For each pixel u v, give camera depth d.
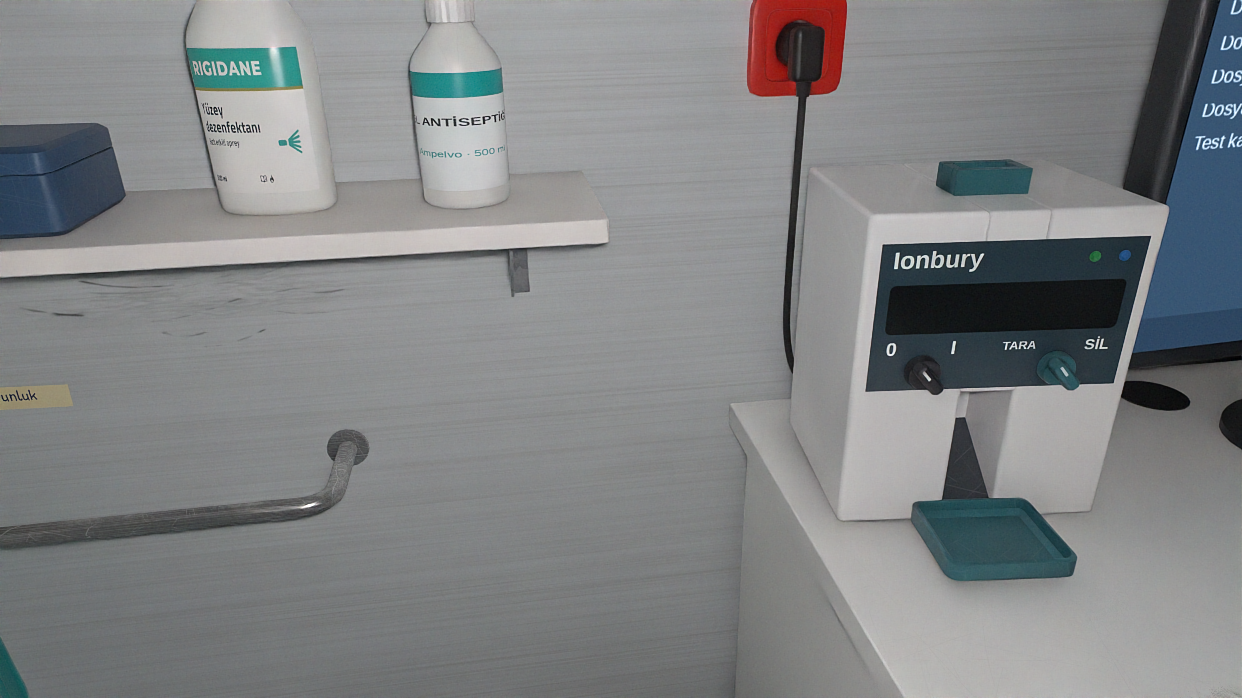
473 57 0.577
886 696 0.516
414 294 0.759
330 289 0.745
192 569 0.838
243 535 0.832
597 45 0.696
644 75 0.712
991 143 0.784
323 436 0.802
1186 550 0.613
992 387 0.595
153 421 0.770
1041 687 0.497
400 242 0.567
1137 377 0.873
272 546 0.842
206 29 0.555
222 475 0.802
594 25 0.690
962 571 0.567
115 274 0.713
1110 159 0.809
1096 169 0.811
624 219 0.760
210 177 0.693
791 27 0.697
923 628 0.543
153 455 0.783
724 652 0.992
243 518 0.702
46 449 0.766
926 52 0.741
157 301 0.727
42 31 0.634
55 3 0.629
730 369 0.839
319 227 0.574
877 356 0.581
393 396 0.796
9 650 0.844
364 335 0.767
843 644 0.620
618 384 0.827
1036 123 0.783
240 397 0.773
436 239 0.570
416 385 0.795
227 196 0.602
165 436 0.778
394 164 0.710
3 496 0.778
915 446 0.613
